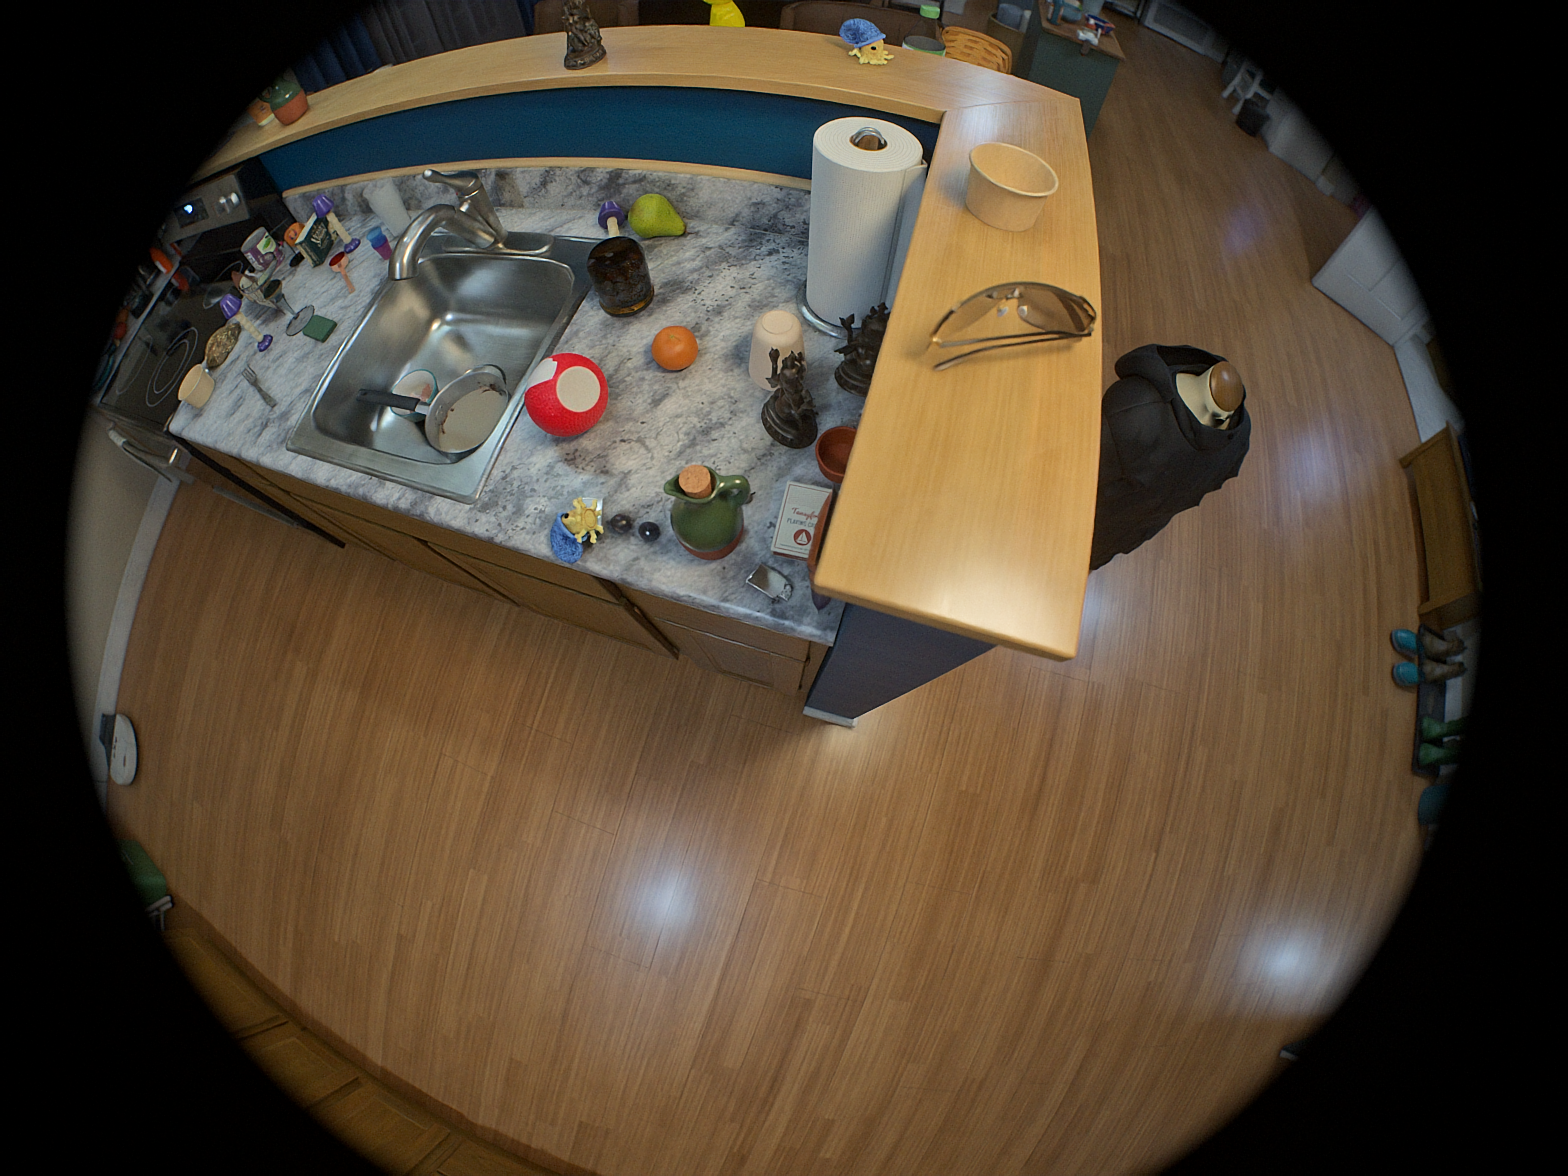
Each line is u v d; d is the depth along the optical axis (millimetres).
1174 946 1331
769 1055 1295
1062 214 500
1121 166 2281
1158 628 1613
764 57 595
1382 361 2013
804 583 710
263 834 1426
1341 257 1821
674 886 1438
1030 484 411
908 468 414
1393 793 1389
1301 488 1755
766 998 1348
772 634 764
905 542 399
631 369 798
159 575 1694
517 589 1199
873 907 1418
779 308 825
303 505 1122
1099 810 1471
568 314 826
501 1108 1203
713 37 621
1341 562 1669
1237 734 1511
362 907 1383
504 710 1566
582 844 1466
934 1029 1308
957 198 500
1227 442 953
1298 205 2400
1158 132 2457
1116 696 1560
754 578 703
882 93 563
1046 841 1453
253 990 1123
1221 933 1326
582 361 692
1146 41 3110
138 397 859
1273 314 2022
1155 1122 1116
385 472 759
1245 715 1527
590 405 701
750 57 595
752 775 1520
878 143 554
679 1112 1232
